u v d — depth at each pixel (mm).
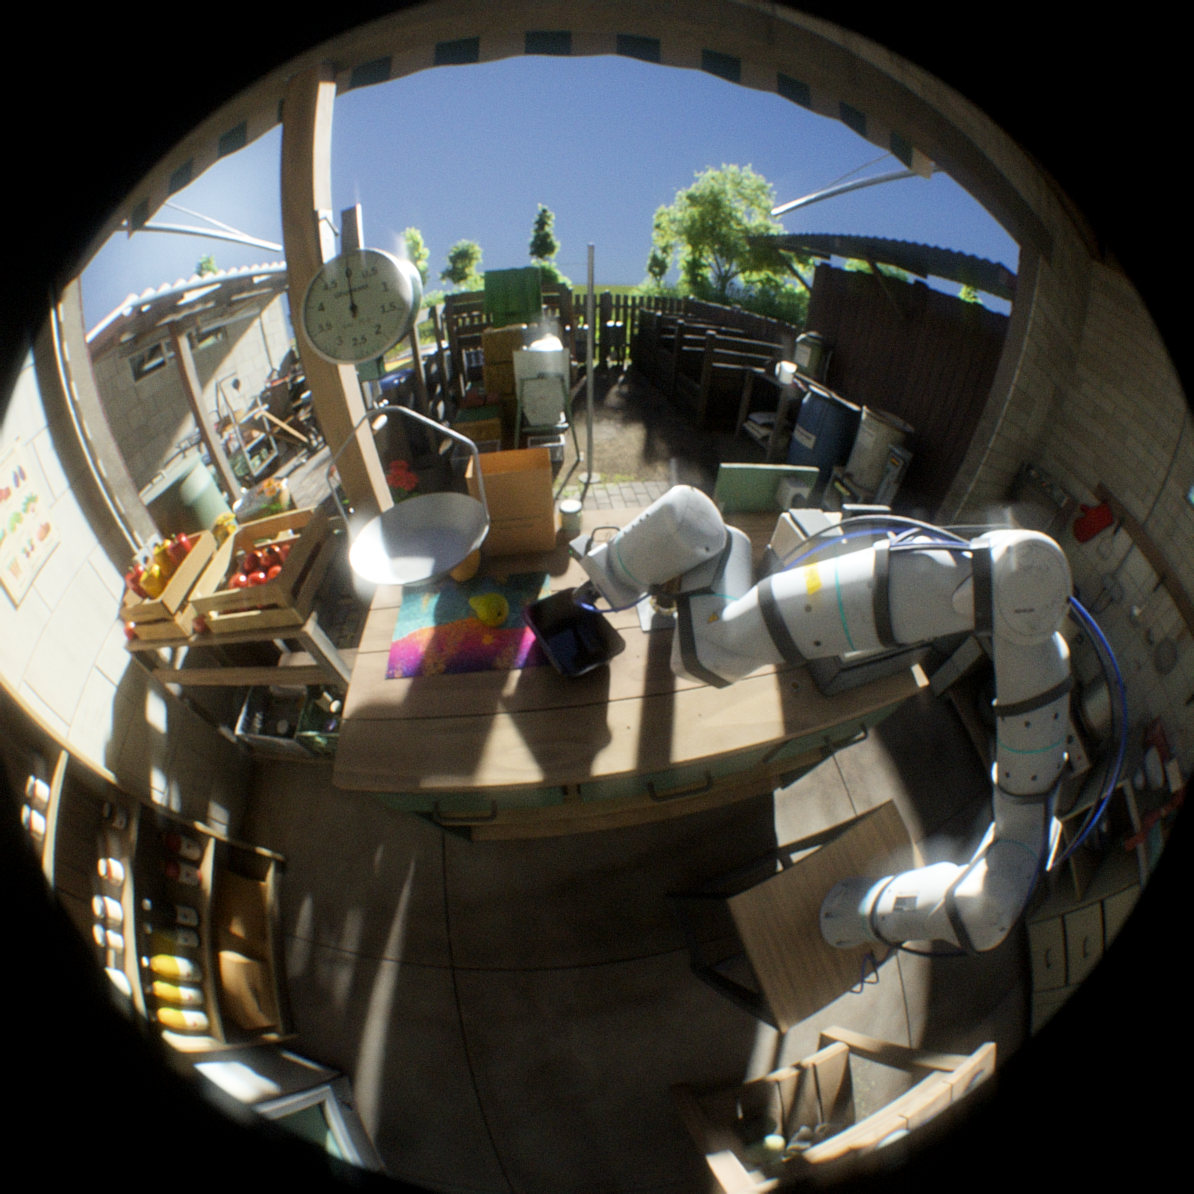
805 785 1310
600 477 2911
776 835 1178
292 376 4066
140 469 1799
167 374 1840
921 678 641
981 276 786
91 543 421
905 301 1588
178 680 715
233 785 1031
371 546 666
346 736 555
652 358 4648
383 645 698
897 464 1833
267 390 3850
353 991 642
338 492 2900
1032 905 478
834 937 409
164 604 526
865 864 515
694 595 481
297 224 329
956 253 668
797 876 527
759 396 3455
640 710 623
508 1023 677
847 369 2486
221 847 784
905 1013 465
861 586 307
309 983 598
